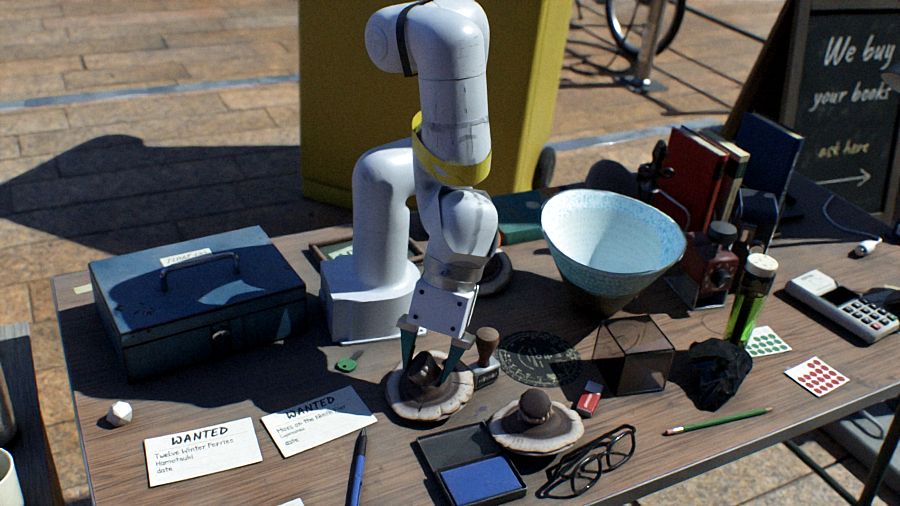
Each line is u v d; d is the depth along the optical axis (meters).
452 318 1.010
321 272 1.224
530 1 2.358
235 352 1.135
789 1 2.460
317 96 2.778
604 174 1.556
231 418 1.034
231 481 0.950
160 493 0.927
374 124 2.744
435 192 1.037
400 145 1.103
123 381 1.075
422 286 1.011
